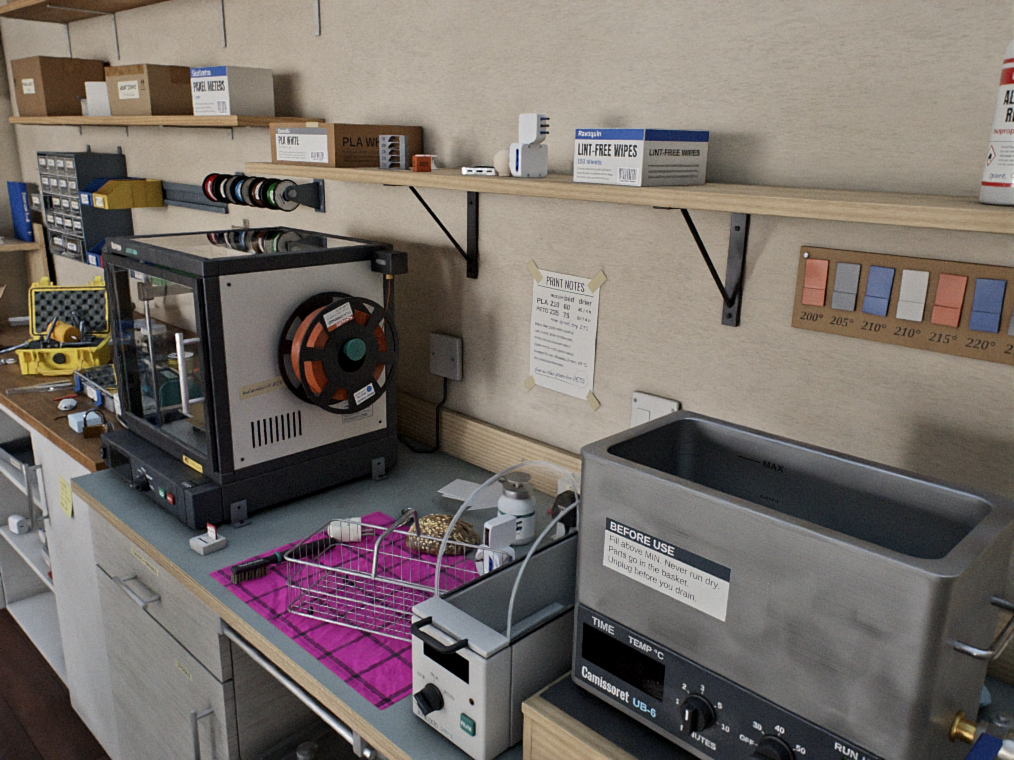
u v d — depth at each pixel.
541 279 1.443
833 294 1.072
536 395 1.509
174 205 2.391
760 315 1.163
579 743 0.785
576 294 1.393
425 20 1.530
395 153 1.548
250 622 1.095
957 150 0.952
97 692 1.938
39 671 2.420
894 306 1.024
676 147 1.057
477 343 1.596
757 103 1.109
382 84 1.651
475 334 1.595
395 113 1.640
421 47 1.551
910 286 1.004
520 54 1.384
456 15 1.471
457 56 1.489
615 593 0.777
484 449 1.608
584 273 1.375
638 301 1.308
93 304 2.338
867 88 1.007
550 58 1.341
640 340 1.319
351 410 1.396
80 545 1.813
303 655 1.028
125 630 1.544
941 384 1.011
